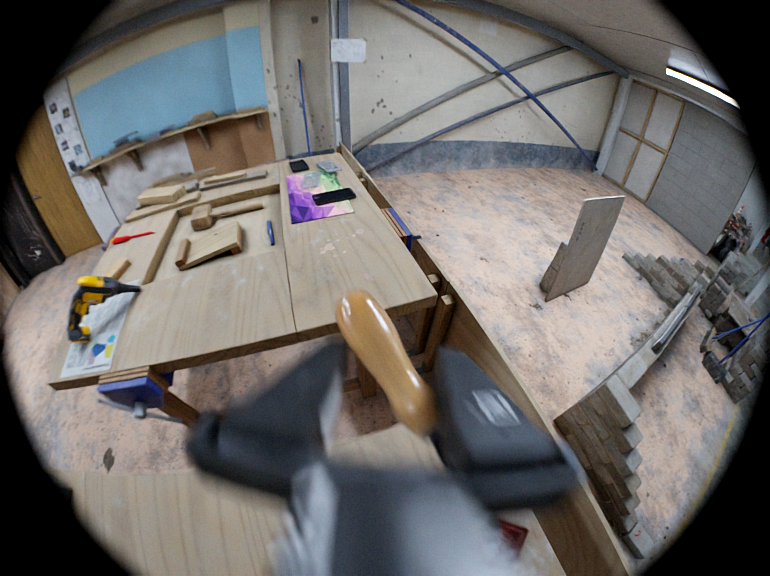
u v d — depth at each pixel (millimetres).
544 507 70
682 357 1295
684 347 1356
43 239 1606
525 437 81
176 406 827
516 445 78
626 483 666
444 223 2412
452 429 102
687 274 1483
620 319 1607
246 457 72
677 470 741
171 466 880
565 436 1055
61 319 1376
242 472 70
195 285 639
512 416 101
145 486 274
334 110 2129
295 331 553
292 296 624
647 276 1921
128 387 411
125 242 796
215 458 70
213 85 1771
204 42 1459
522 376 1338
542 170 3791
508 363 761
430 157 3153
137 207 972
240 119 1982
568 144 3691
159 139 1850
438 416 136
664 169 2818
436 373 157
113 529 186
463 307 951
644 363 864
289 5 1522
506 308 1697
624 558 276
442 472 81
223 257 794
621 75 2594
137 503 245
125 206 2065
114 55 1082
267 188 1085
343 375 149
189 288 630
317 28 1765
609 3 890
